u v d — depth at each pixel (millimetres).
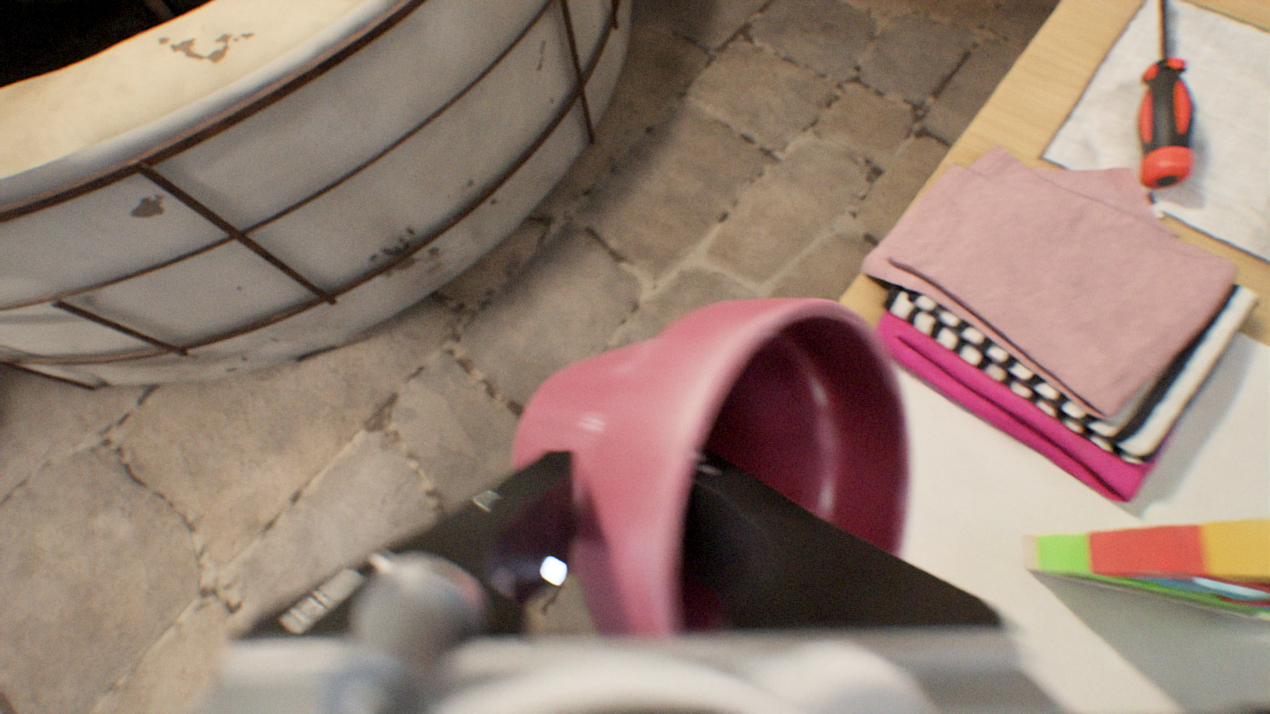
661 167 1327
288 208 868
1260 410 340
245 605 1038
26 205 685
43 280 825
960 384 350
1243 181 397
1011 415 340
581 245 1266
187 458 1152
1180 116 387
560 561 132
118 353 1067
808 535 102
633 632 135
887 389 202
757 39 1457
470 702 55
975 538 326
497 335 1199
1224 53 439
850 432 226
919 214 404
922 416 355
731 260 1223
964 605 80
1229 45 441
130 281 875
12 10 1529
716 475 132
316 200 900
